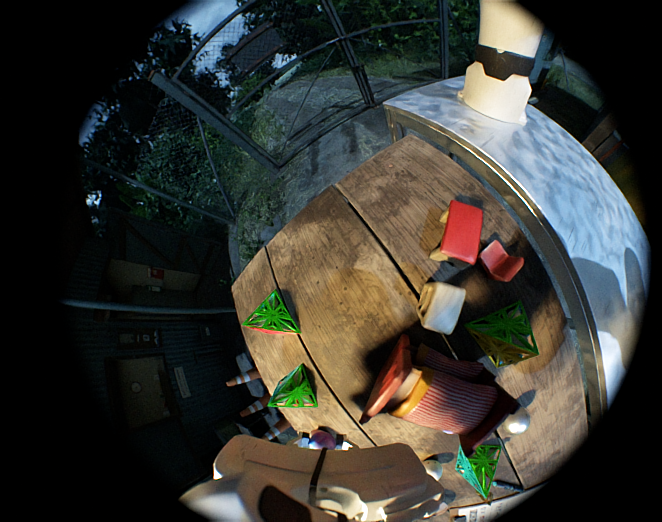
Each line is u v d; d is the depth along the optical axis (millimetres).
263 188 1820
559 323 62
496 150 134
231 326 1543
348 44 551
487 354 108
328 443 84
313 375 187
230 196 1701
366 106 1368
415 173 195
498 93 85
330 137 1530
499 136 131
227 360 1514
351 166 1279
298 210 1400
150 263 961
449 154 549
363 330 178
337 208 231
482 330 111
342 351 181
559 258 84
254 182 1921
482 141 145
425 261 169
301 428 166
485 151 142
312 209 251
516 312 98
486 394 55
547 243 103
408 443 102
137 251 703
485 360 108
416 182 192
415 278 169
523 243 115
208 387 980
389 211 199
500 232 134
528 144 103
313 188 1392
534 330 84
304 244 241
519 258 92
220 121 761
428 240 172
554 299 76
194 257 1652
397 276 178
